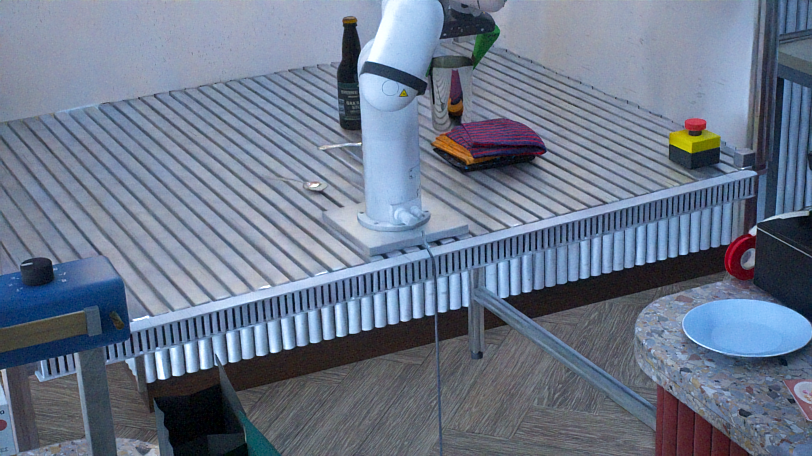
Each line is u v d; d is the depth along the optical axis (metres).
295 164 2.737
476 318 3.786
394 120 2.312
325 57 3.375
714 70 2.745
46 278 1.257
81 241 2.424
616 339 3.913
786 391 1.724
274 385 3.748
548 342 3.449
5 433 1.481
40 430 3.582
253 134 2.913
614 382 3.255
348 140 2.869
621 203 2.494
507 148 2.674
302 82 3.241
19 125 3.029
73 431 3.571
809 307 1.883
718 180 2.578
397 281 2.302
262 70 3.303
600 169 2.646
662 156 2.697
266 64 3.304
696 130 2.621
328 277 2.254
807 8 4.068
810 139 4.235
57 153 2.851
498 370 3.775
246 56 3.274
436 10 2.179
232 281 2.248
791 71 3.568
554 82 3.163
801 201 4.296
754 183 2.604
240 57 3.270
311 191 2.586
